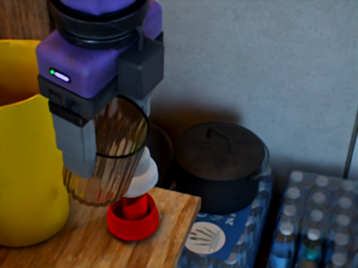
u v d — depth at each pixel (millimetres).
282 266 1704
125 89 508
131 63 486
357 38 1610
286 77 1736
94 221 853
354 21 1586
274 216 1967
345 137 1792
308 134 1823
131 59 487
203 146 1666
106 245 823
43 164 752
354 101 1717
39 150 735
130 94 508
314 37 1643
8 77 801
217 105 1857
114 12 461
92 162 556
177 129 1954
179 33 1754
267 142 1882
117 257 808
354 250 1710
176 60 1808
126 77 498
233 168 1615
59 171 786
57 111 514
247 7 1649
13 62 789
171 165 1957
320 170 1885
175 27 1747
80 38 474
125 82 502
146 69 490
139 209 811
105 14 460
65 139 539
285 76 1735
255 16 1657
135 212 812
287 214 1701
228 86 1808
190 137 1698
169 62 1819
